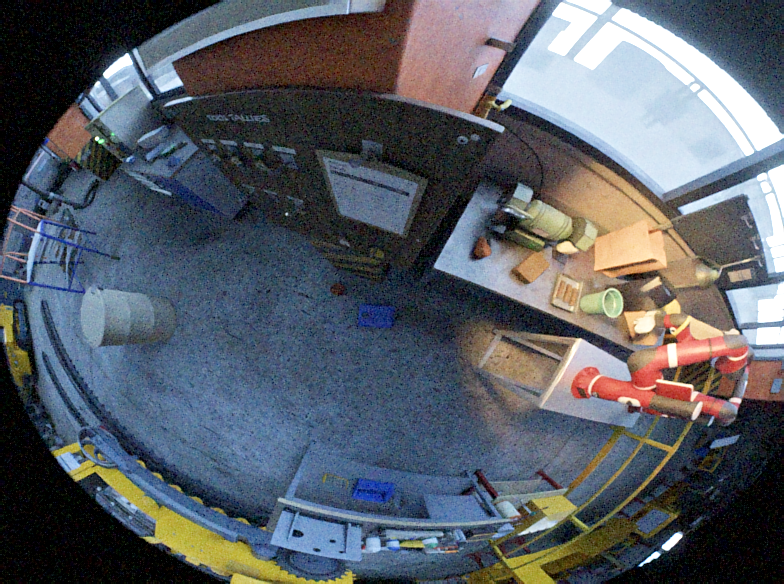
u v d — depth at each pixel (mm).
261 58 78
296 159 299
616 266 873
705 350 349
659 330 876
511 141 745
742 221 271
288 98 152
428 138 195
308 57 92
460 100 362
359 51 88
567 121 666
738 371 210
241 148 281
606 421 869
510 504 999
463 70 217
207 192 1090
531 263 893
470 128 163
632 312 946
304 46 72
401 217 395
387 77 126
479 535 585
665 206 615
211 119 183
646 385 537
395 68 114
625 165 584
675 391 399
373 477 1288
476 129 162
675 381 1418
